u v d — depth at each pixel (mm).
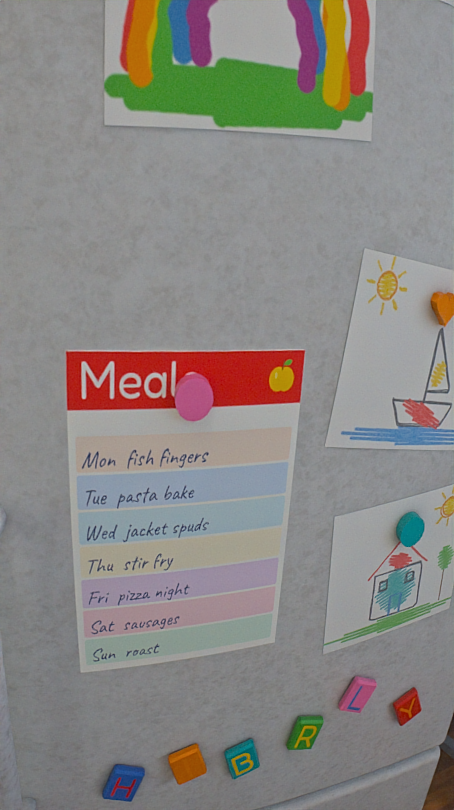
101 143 286
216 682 386
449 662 480
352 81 325
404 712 462
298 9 306
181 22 286
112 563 336
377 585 419
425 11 333
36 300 290
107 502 326
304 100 318
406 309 371
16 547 313
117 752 371
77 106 278
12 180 274
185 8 285
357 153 337
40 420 304
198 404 324
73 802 369
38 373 298
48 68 269
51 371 301
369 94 331
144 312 312
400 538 404
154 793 393
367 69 327
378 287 360
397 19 328
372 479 393
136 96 286
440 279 377
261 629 388
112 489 326
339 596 407
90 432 314
